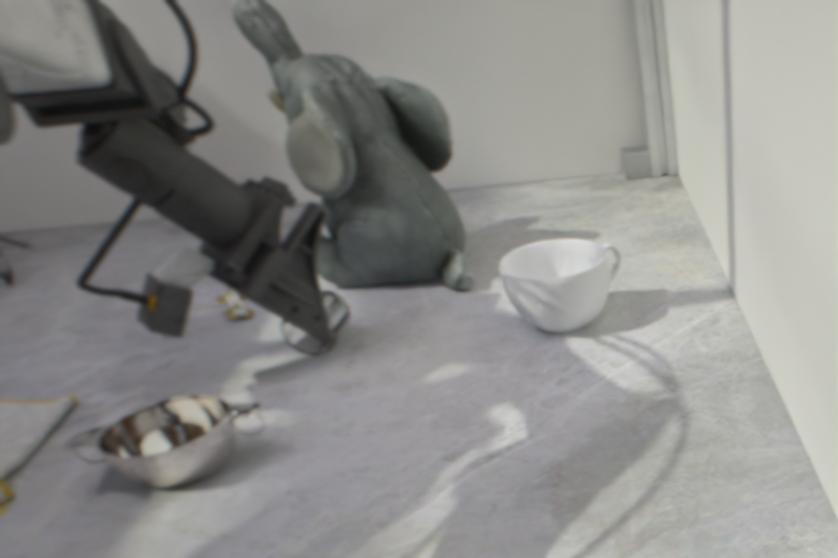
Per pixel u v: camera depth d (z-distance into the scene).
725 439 0.611
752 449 0.599
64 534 0.547
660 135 1.139
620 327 0.773
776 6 0.480
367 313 0.820
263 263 0.656
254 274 0.656
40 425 0.644
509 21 1.044
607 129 1.148
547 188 1.141
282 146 1.076
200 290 0.885
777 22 0.483
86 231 1.062
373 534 0.535
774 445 0.602
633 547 0.515
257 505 0.565
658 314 0.793
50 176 1.041
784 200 0.537
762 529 0.525
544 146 1.144
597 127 1.143
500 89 1.089
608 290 0.764
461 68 1.064
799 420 0.600
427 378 0.705
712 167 0.833
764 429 0.620
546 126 1.129
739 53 0.608
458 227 0.869
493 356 0.734
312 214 0.663
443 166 0.884
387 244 0.823
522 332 0.772
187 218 0.629
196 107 0.606
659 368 0.705
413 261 0.838
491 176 1.153
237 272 0.649
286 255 0.659
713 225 0.893
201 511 0.562
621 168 1.184
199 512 0.561
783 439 0.608
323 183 0.796
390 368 0.723
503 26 1.046
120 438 0.593
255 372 0.726
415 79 1.061
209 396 0.616
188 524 0.551
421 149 0.861
